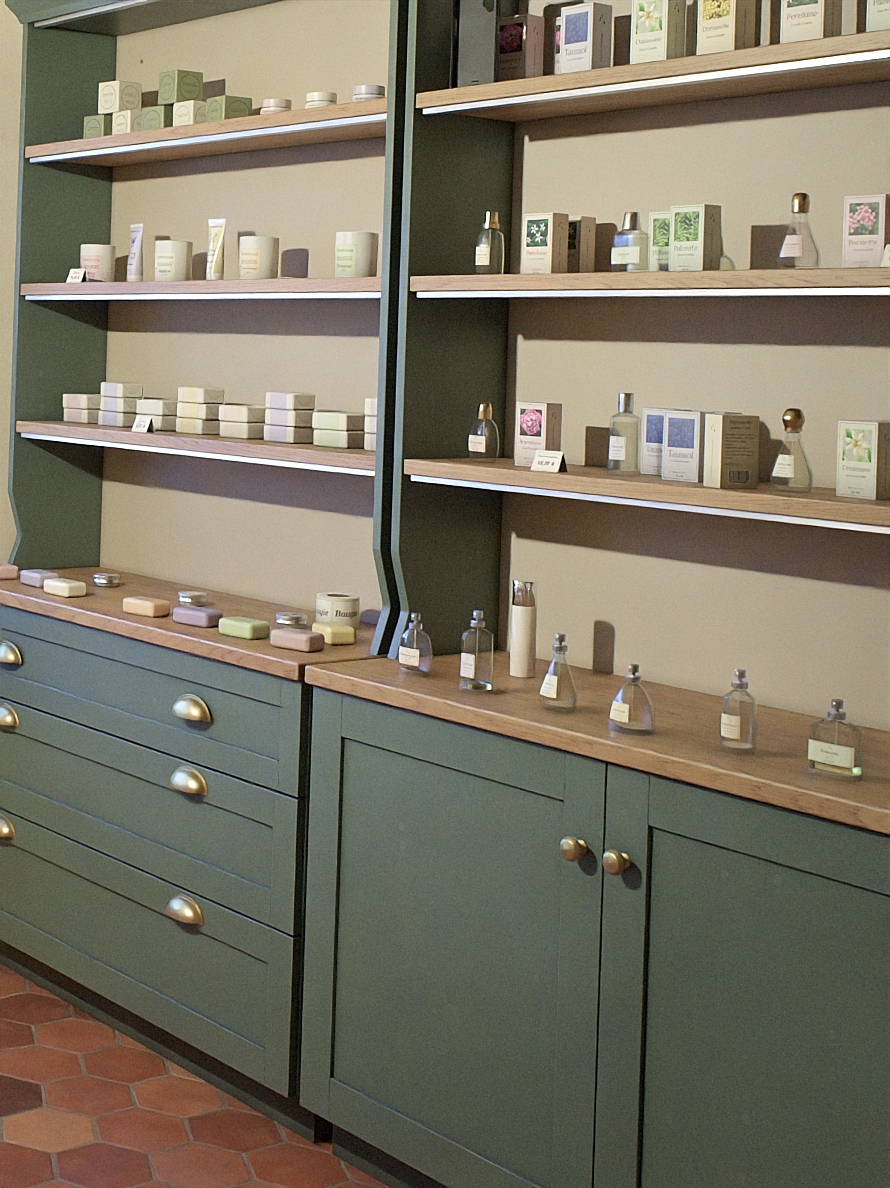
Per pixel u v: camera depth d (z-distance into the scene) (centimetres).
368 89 329.5
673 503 260.5
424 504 307.9
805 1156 221.5
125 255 415.5
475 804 267.7
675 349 289.3
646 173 294.9
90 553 419.1
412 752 277.7
